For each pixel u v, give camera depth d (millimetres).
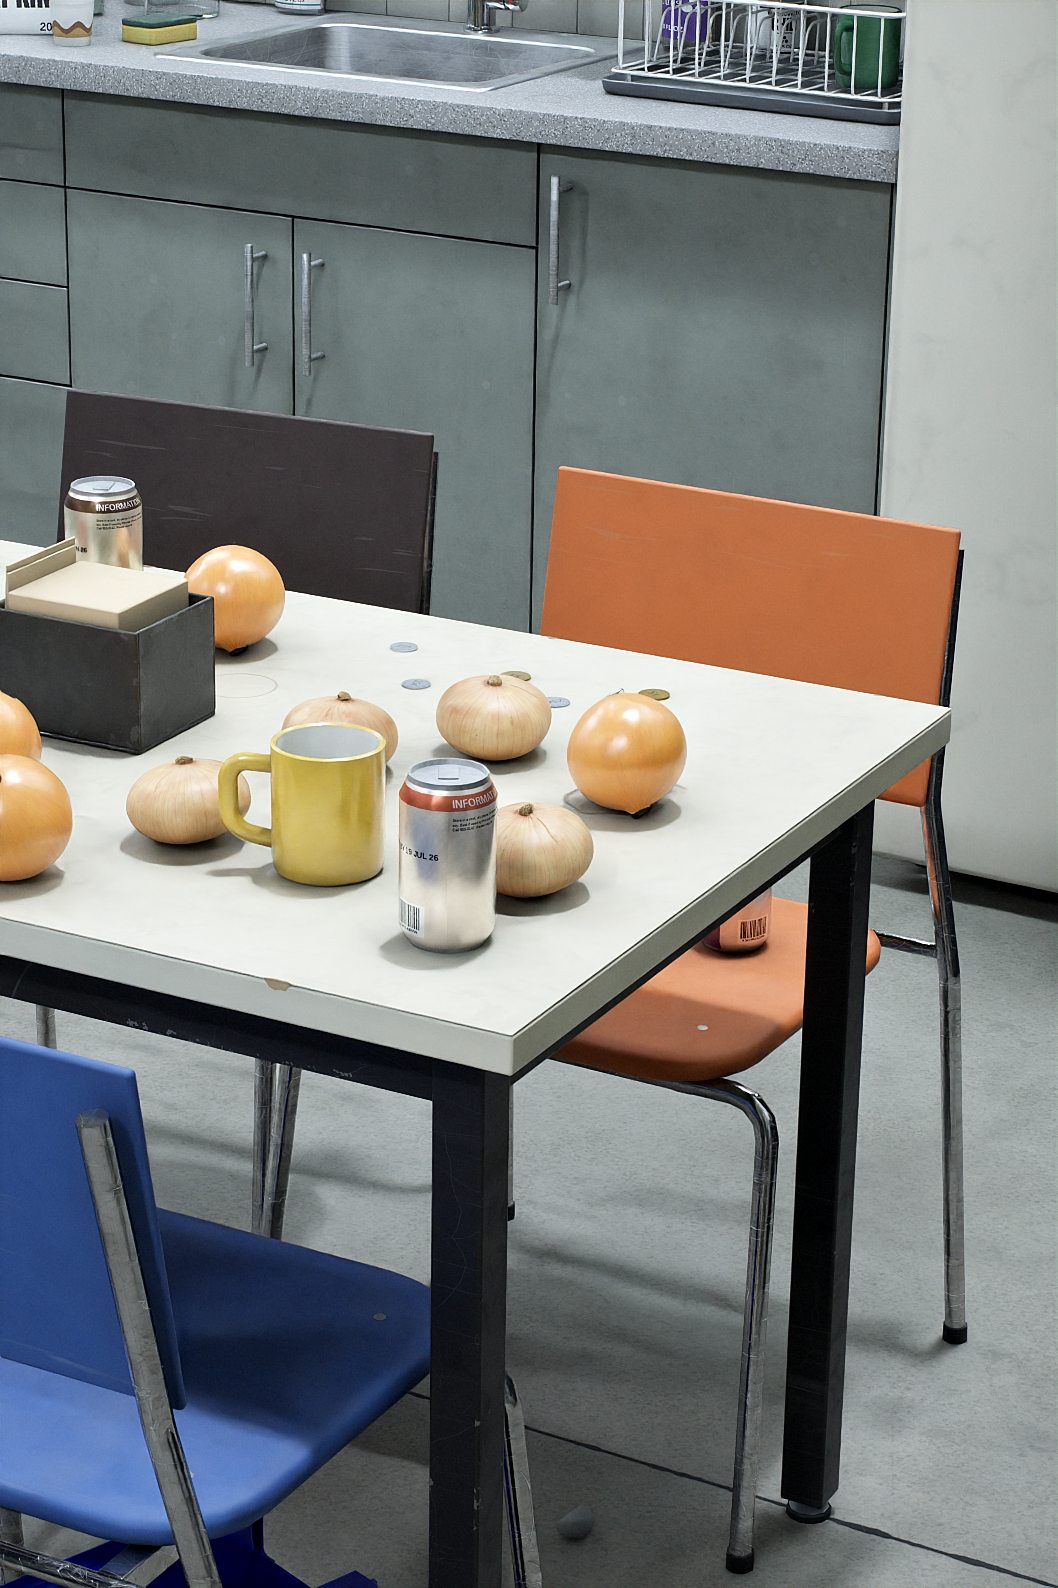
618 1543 3137
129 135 5016
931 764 3292
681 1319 3518
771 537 3324
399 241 4850
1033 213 4224
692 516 3360
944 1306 3551
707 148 4539
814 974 2998
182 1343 2544
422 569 3556
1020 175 4218
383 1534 3145
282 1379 2500
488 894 2449
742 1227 3704
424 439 3532
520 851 2516
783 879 4619
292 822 2553
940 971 3327
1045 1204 3763
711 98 4693
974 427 4342
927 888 4597
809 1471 3151
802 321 4589
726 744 2866
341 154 4855
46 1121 2177
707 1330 3498
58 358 5191
